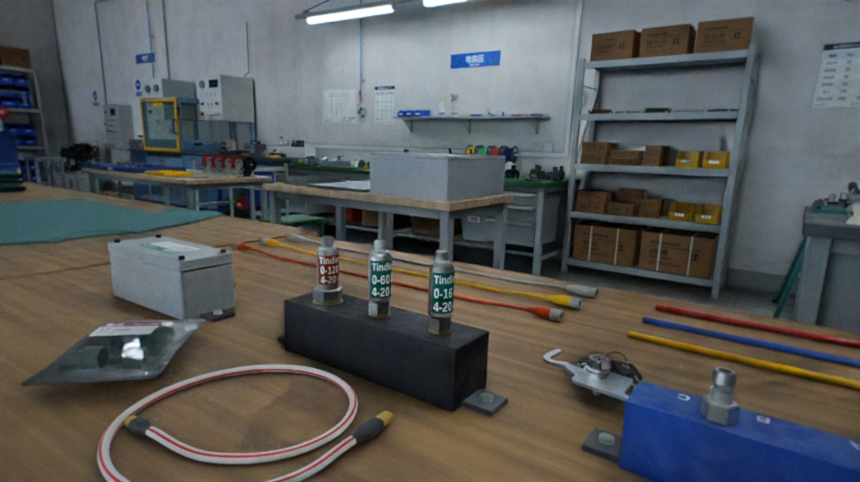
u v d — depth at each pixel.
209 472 0.346
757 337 0.632
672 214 4.004
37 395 0.443
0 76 9.614
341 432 0.391
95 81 9.756
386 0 5.203
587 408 0.444
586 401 0.456
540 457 0.372
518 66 5.003
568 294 0.789
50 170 10.510
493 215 4.493
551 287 0.825
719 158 3.978
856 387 0.499
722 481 0.326
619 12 4.428
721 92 4.092
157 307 0.652
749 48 3.562
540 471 0.356
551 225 4.571
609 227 4.319
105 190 10.113
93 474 0.343
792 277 3.265
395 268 0.899
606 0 4.474
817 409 0.460
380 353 0.467
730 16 3.995
